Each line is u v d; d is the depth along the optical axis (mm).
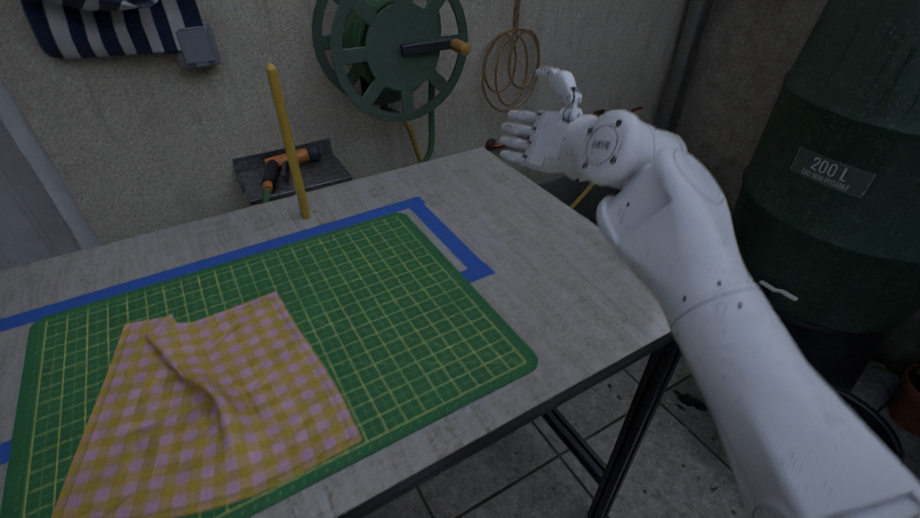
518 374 618
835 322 1245
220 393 563
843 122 1022
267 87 1166
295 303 719
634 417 928
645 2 1635
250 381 604
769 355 355
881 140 979
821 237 1134
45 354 637
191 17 979
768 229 1253
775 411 336
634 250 444
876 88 960
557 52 1559
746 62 1715
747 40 1689
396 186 1009
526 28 1449
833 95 1033
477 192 992
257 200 1135
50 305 715
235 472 508
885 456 313
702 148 1974
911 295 1152
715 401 374
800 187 1141
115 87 1012
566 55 1585
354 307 714
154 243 841
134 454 525
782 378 345
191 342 649
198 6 1008
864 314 1205
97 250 824
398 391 595
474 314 704
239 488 497
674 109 1896
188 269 785
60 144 1017
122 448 531
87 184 1083
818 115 1067
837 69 1021
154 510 478
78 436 543
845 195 1067
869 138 992
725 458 1368
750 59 1700
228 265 790
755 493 344
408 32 1070
